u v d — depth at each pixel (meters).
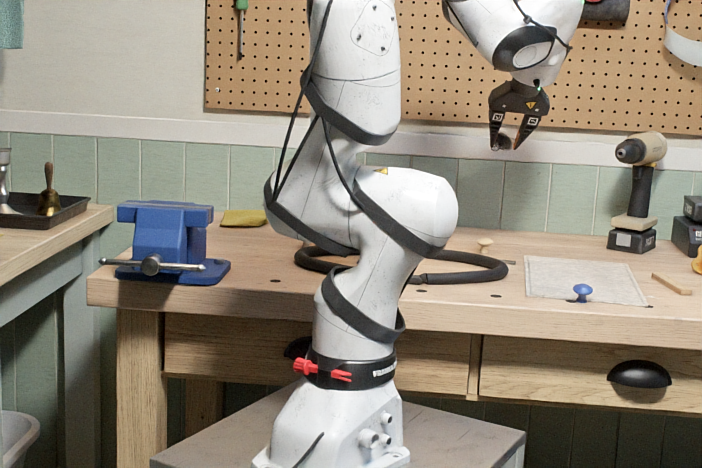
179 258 1.479
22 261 1.691
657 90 1.995
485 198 2.091
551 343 1.564
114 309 2.217
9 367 2.269
